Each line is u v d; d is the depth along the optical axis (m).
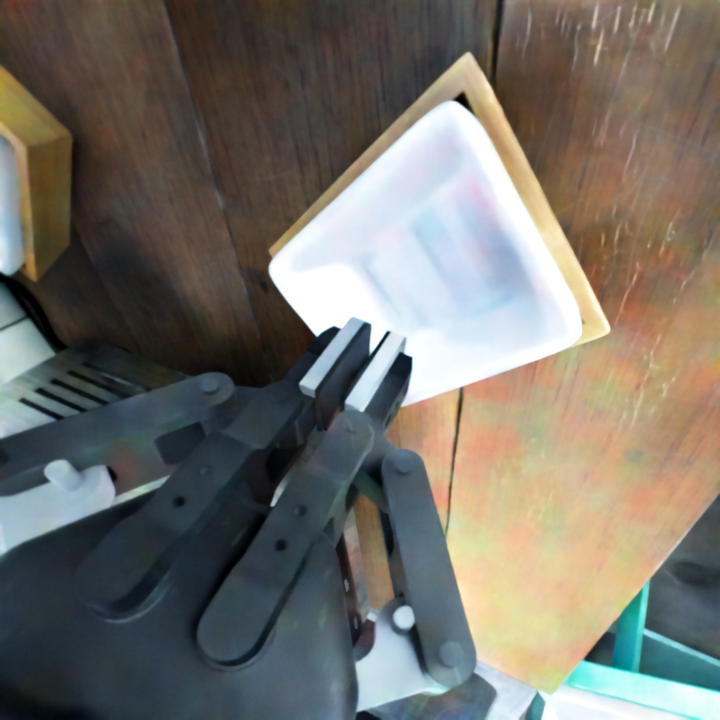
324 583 0.103
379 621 0.106
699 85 0.138
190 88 0.211
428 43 0.160
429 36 0.158
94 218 0.300
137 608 0.092
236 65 0.193
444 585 0.107
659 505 0.257
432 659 0.097
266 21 0.177
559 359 0.222
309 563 0.104
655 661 1.747
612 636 1.729
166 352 0.375
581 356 0.216
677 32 0.133
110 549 0.090
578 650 0.415
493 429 0.273
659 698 0.521
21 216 0.268
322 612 0.099
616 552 0.300
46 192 0.264
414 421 0.299
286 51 0.181
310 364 0.143
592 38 0.141
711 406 0.205
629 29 0.136
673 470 0.237
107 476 0.119
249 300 0.290
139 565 0.089
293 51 0.180
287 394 0.127
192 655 0.090
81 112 0.245
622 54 0.141
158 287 0.320
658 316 0.188
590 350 0.212
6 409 0.316
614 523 0.283
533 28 0.145
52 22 0.217
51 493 0.108
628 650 0.831
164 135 0.233
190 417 0.120
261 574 0.095
